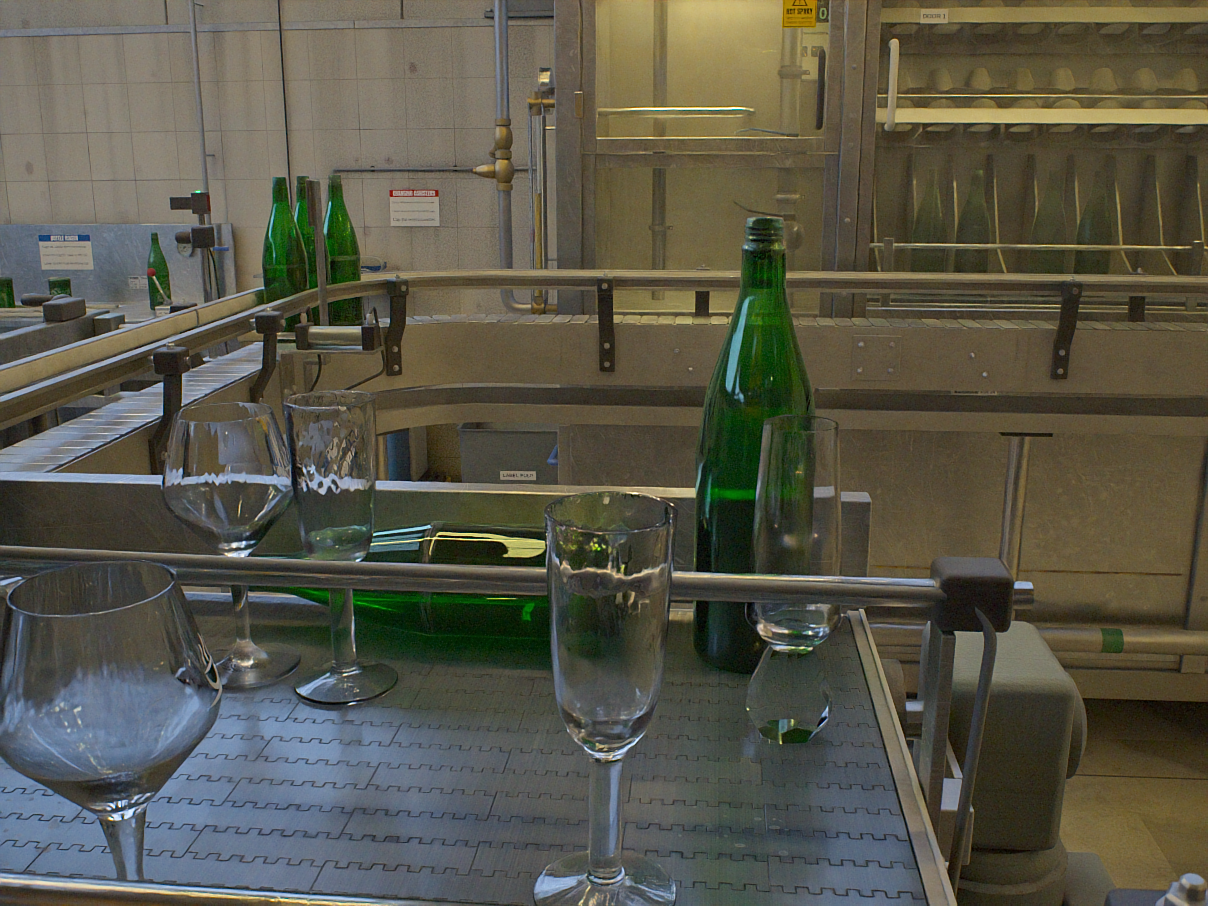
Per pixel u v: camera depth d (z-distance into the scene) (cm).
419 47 470.6
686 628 89.6
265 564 64.5
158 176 494.1
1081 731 83.2
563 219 275.3
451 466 515.0
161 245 495.6
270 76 479.1
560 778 68.2
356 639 87.7
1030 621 289.8
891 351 244.8
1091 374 242.3
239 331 187.4
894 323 247.6
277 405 205.4
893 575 290.0
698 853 60.8
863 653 84.9
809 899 57.0
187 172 492.5
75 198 500.0
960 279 239.6
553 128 279.5
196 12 475.2
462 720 75.2
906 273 251.6
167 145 490.4
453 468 515.1
